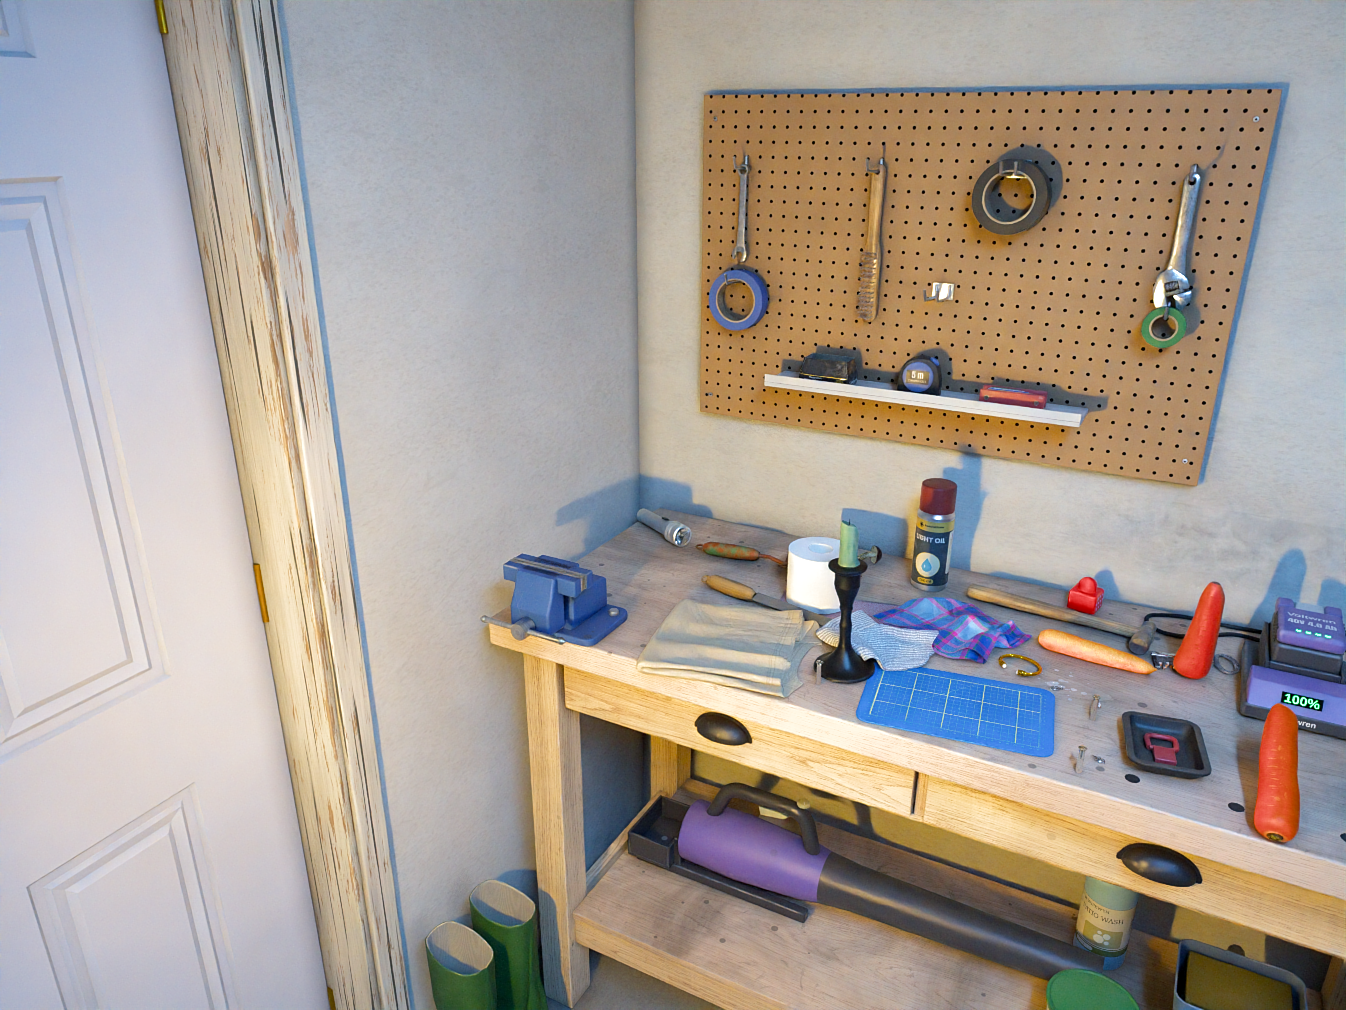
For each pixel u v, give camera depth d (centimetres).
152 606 130.9
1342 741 136.5
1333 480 154.2
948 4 158.3
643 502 220.4
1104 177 153.6
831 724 142.3
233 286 126.5
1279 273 148.7
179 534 132.1
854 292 178.8
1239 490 161.1
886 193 170.4
